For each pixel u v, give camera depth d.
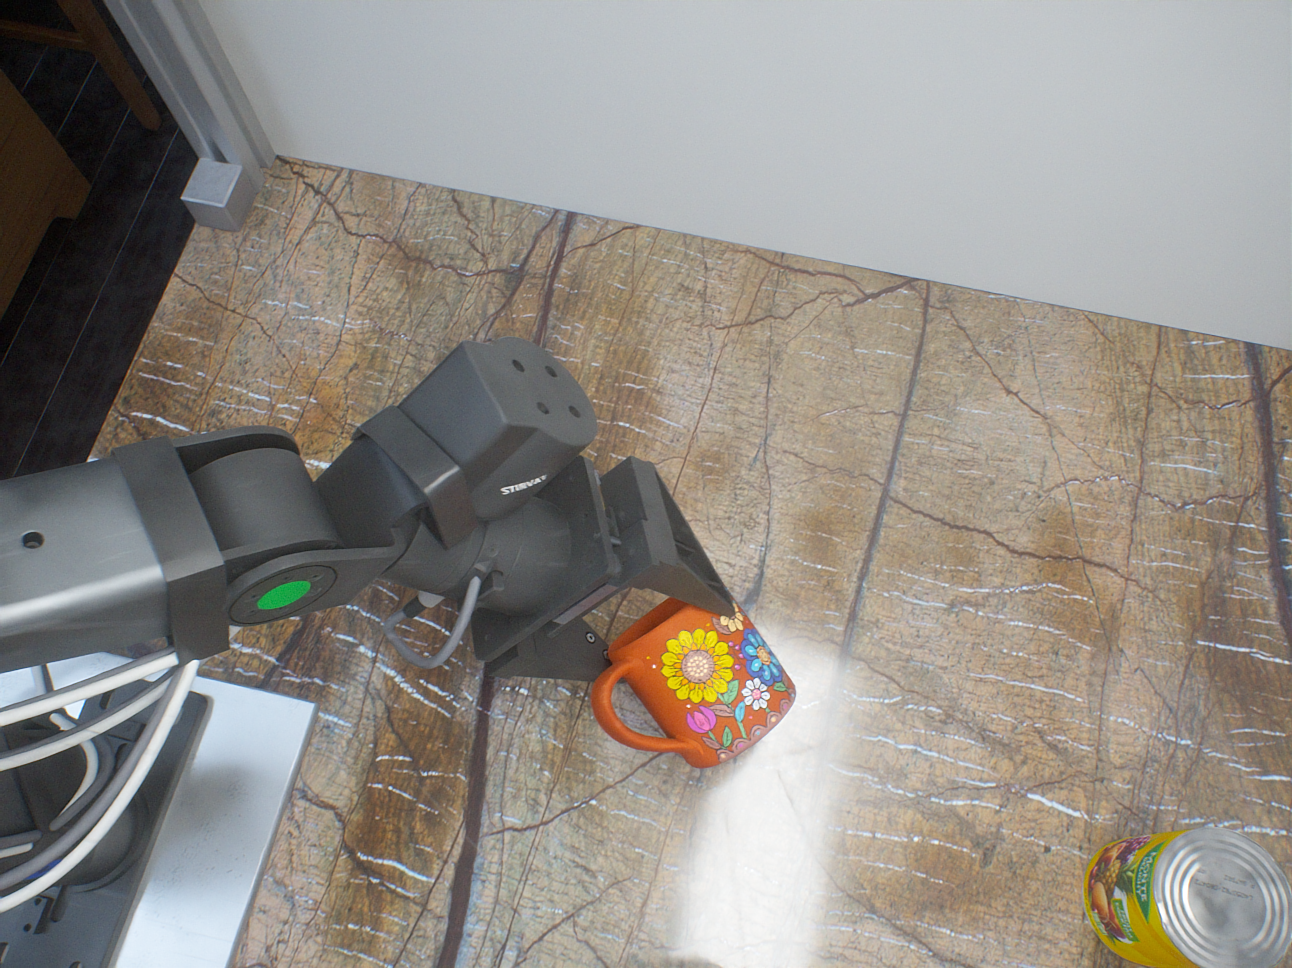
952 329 0.810
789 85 0.668
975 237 0.765
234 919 0.642
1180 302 0.781
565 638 0.601
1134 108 0.623
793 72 0.657
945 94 0.646
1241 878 0.570
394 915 0.653
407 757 0.689
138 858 0.645
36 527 0.360
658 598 0.729
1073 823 0.676
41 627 0.349
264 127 0.835
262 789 0.670
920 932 0.652
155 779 0.662
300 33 0.725
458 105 0.758
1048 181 0.695
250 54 0.757
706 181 0.774
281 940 0.647
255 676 0.707
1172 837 0.585
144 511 0.375
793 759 0.690
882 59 0.632
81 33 1.704
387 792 0.680
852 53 0.632
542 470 0.448
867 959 0.646
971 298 0.820
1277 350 0.805
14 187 1.670
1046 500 0.758
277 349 0.799
